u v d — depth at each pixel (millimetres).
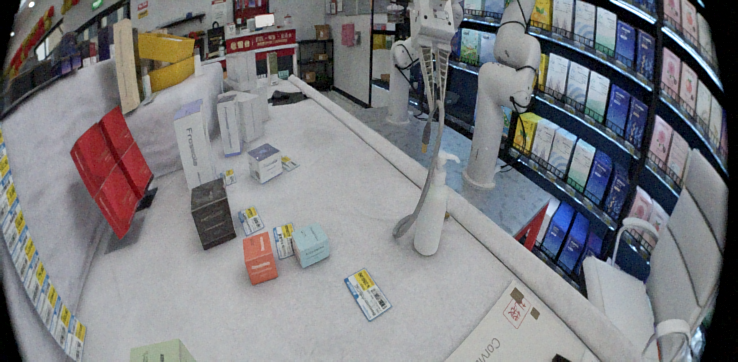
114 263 267
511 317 258
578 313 217
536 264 298
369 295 307
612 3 546
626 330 321
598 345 170
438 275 333
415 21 358
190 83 591
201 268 315
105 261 260
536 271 294
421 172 528
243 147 669
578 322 212
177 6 2813
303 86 1235
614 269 535
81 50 301
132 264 281
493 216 577
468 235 399
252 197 474
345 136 735
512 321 253
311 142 690
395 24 2607
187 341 217
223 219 352
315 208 455
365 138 706
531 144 1226
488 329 250
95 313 173
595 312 195
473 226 402
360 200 479
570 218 1121
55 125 141
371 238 397
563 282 255
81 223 228
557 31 873
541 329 234
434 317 279
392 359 238
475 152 673
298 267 341
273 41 2423
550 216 1138
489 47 1330
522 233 569
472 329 259
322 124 815
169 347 115
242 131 691
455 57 1595
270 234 392
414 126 1082
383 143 647
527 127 1209
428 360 234
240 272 322
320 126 799
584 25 710
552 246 1137
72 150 176
